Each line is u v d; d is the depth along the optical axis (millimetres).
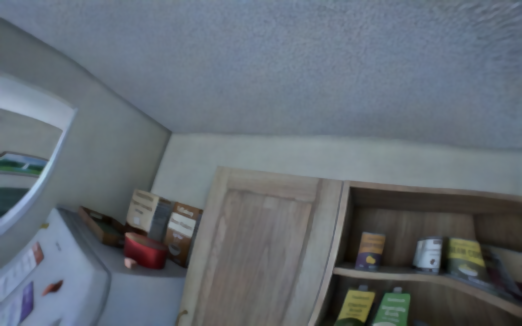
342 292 722
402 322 395
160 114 1315
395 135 865
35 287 490
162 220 1056
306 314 493
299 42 565
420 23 347
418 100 609
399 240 710
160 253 698
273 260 603
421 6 314
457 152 712
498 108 476
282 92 818
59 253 522
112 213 1156
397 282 635
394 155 869
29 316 434
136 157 1327
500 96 442
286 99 855
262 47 619
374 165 895
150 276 583
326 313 694
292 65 664
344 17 438
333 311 697
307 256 568
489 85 420
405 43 428
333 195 607
